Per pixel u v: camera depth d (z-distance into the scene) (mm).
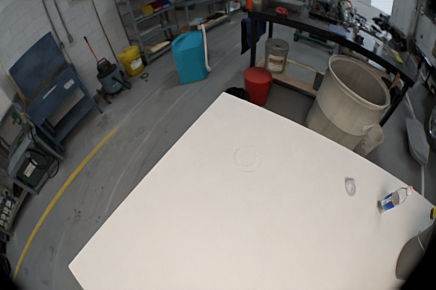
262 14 1349
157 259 449
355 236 364
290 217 497
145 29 2639
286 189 568
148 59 2763
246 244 464
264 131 747
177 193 615
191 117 1935
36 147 1356
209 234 504
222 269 414
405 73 659
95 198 1392
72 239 1060
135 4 2369
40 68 1441
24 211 1152
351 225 401
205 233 508
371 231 342
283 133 727
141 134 1866
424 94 1570
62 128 1870
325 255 364
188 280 393
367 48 881
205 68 2260
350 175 535
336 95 869
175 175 665
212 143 742
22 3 673
